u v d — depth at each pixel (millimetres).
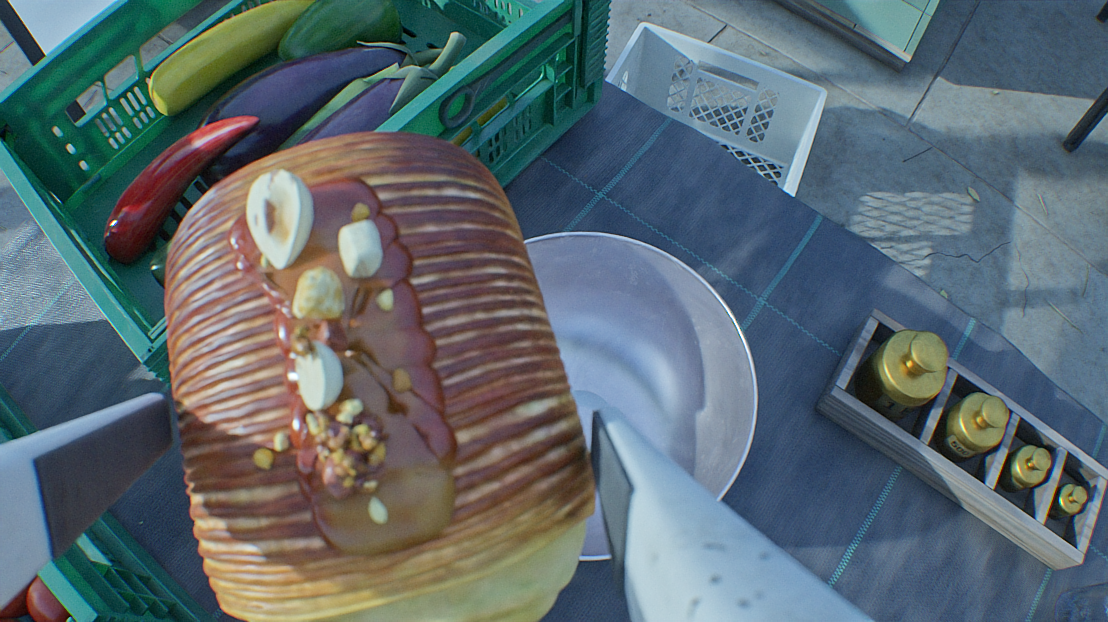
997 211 1507
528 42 468
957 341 514
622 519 86
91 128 525
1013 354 504
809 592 54
